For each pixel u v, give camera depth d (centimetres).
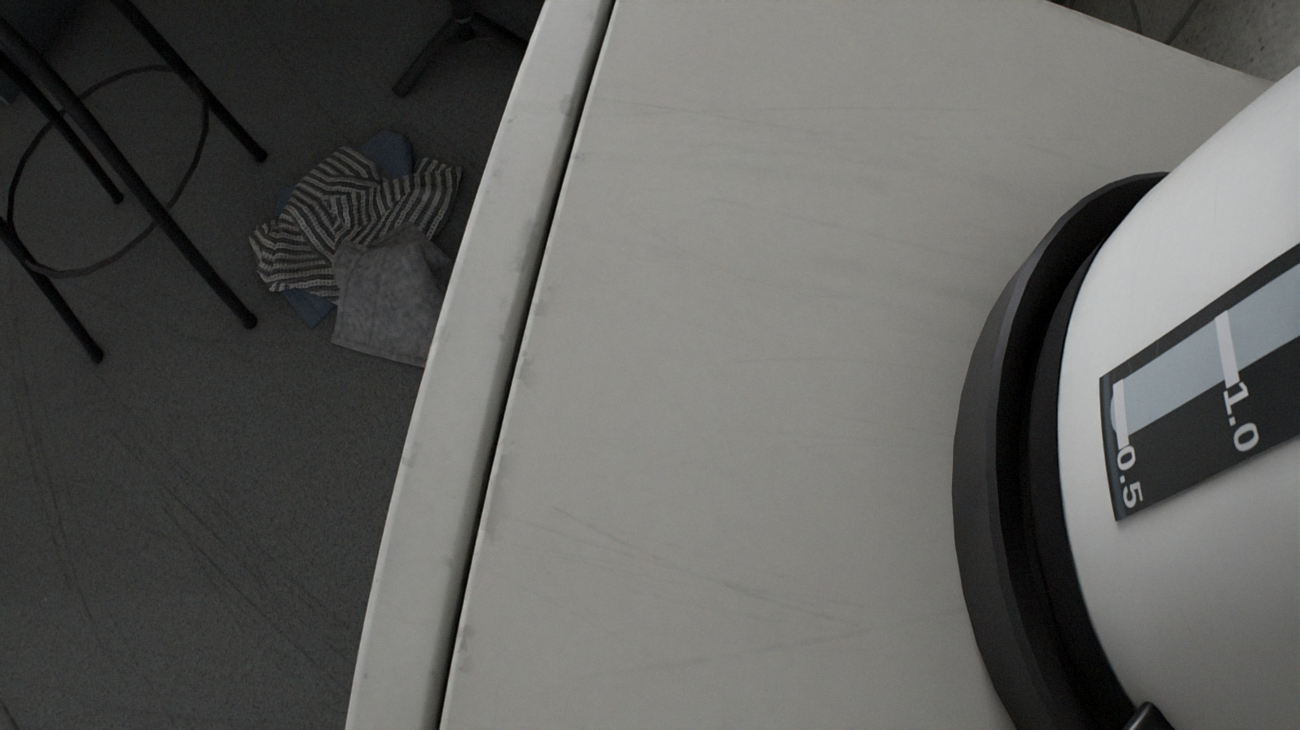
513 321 19.9
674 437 18.8
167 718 91.2
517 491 18.2
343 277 111.0
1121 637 13.3
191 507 102.4
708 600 17.5
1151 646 12.4
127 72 97.5
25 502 100.5
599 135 21.7
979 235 21.0
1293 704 9.9
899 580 17.8
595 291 20.0
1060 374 16.1
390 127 125.3
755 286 20.2
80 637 94.0
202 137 92.6
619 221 20.7
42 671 91.7
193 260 96.3
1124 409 13.1
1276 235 9.5
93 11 138.1
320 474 105.1
